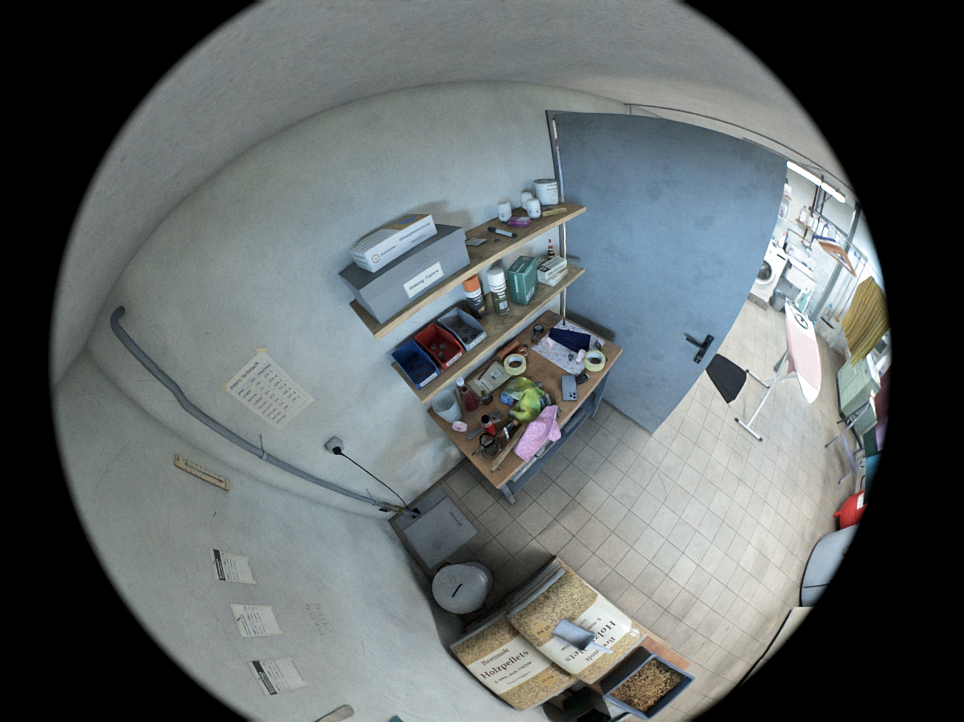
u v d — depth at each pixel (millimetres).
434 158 650
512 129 723
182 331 397
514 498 1654
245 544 468
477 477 1823
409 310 634
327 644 371
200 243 345
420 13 93
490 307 1080
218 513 451
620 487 1481
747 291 572
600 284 1287
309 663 249
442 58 272
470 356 928
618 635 508
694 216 613
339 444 973
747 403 1410
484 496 1715
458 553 1470
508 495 1337
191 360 448
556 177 998
